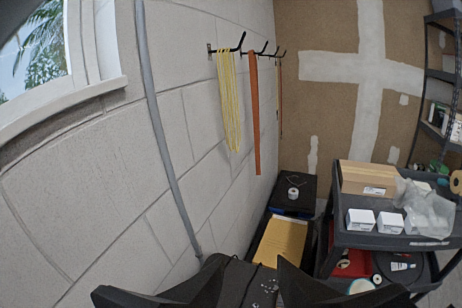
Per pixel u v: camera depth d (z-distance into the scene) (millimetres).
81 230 194
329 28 1019
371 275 515
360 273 578
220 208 659
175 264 426
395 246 355
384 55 906
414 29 659
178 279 438
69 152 177
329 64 1151
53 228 147
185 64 389
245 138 824
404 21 680
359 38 947
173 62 352
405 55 807
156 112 310
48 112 127
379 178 557
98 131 221
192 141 461
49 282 117
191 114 442
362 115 1198
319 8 972
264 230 1079
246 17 677
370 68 1010
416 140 1016
